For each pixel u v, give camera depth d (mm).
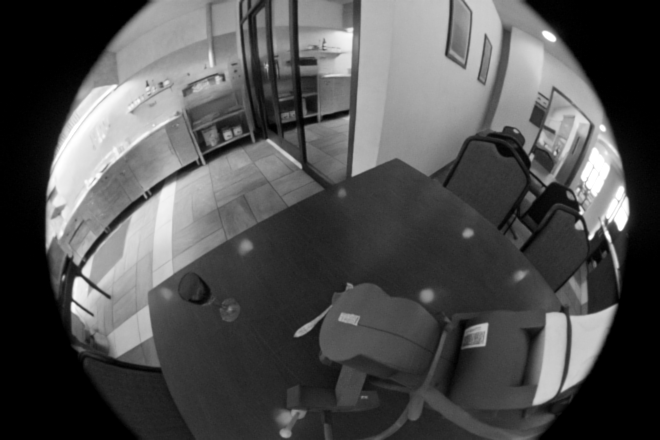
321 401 126
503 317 71
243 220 1410
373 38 499
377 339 75
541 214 694
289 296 302
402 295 304
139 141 1126
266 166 1971
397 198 478
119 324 561
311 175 1768
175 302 263
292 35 802
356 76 716
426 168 1553
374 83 673
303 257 356
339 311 116
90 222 769
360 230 403
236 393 175
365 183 518
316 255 360
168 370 160
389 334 73
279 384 199
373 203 462
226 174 1903
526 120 1292
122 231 1255
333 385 204
